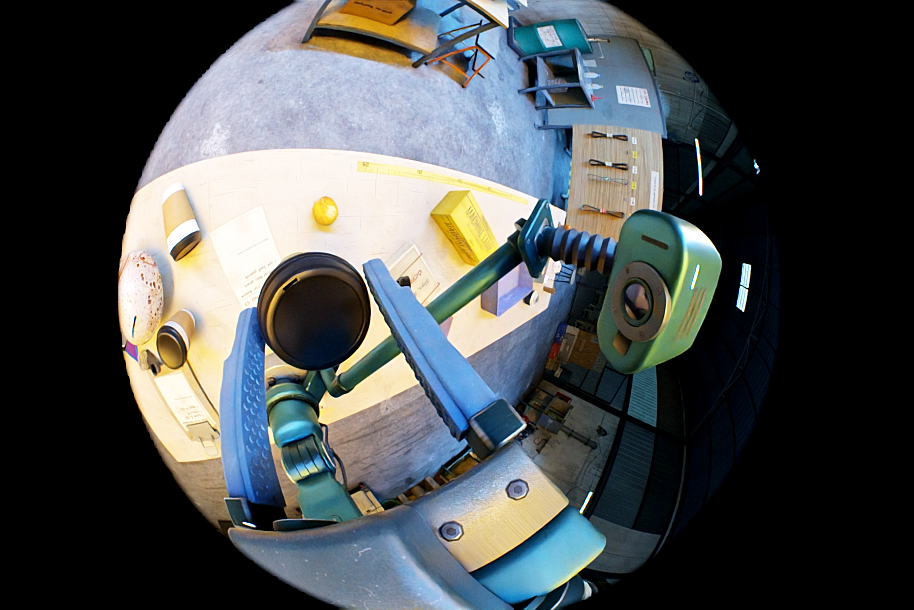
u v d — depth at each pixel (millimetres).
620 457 3404
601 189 1848
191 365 177
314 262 85
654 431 3745
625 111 1280
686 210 6508
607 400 5385
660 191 1347
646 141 1254
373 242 408
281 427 213
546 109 1960
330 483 169
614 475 2978
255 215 233
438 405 59
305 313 87
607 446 3875
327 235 338
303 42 384
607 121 1502
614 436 4125
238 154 171
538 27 962
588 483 3007
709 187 2924
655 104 938
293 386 280
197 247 168
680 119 1472
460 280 214
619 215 1779
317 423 261
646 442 3539
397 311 81
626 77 1003
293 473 163
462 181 512
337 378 267
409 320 77
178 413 123
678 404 4436
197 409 170
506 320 932
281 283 74
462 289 209
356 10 303
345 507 141
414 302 86
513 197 689
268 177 227
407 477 2651
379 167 358
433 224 498
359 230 378
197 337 189
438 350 68
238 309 249
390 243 436
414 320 78
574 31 761
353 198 348
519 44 1317
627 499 2182
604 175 1770
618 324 95
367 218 381
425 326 76
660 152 1181
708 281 57
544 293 1193
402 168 391
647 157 1324
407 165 396
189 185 120
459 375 61
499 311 731
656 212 65
